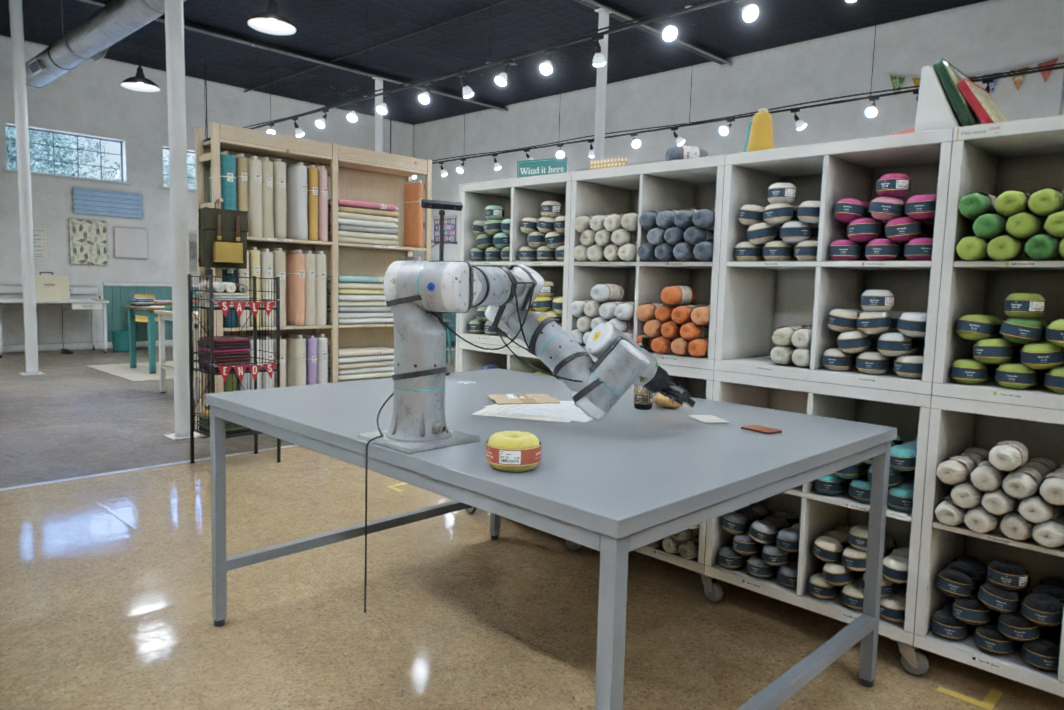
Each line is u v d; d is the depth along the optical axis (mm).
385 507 3809
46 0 8591
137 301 8788
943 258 2165
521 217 3440
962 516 2159
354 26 9070
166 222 11580
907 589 2280
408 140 14640
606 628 1285
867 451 2043
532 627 2533
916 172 2562
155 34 9650
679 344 2780
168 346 11738
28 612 2566
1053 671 2069
